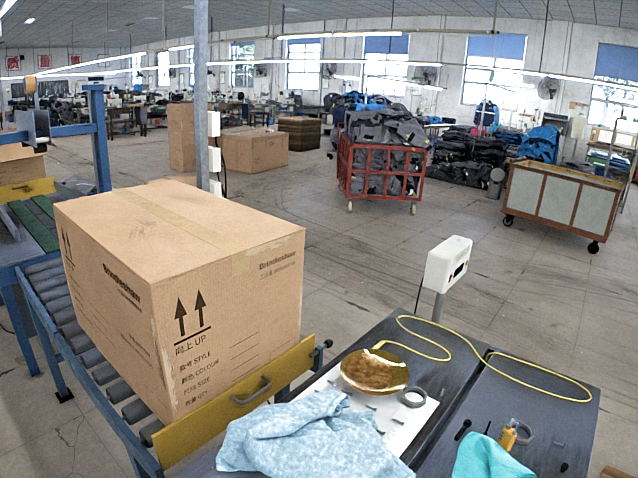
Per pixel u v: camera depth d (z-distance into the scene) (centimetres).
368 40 1291.5
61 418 143.8
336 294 266.0
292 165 676.4
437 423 70.5
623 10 676.1
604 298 278.1
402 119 435.1
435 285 127.2
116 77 2401.1
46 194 231.7
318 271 297.2
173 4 1109.0
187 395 75.5
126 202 98.7
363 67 1345.9
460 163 625.2
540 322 243.4
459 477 57.9
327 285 277.2
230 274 75.8
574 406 73.8
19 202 212.7
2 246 153.1
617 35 819.2
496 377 83.4
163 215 91.3
